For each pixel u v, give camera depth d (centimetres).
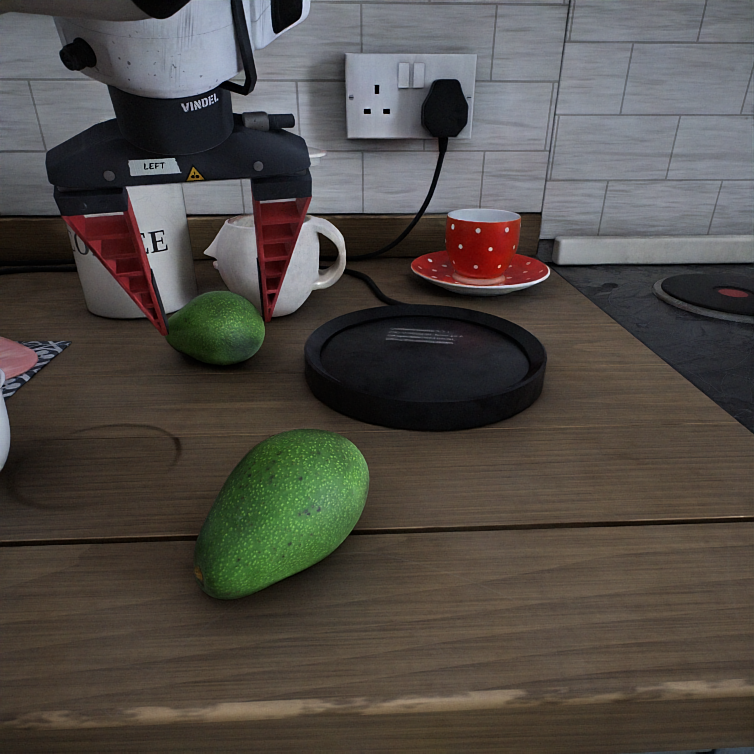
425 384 37.5
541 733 20.4
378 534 26.8
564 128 68.5
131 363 44.2
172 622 22.3
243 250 48.1
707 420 36.5
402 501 29.0
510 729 20.2
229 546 21.1
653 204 73.3
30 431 35.1
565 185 71.6
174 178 31.1
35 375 42.2
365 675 20.2
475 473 31.2
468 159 69.6
